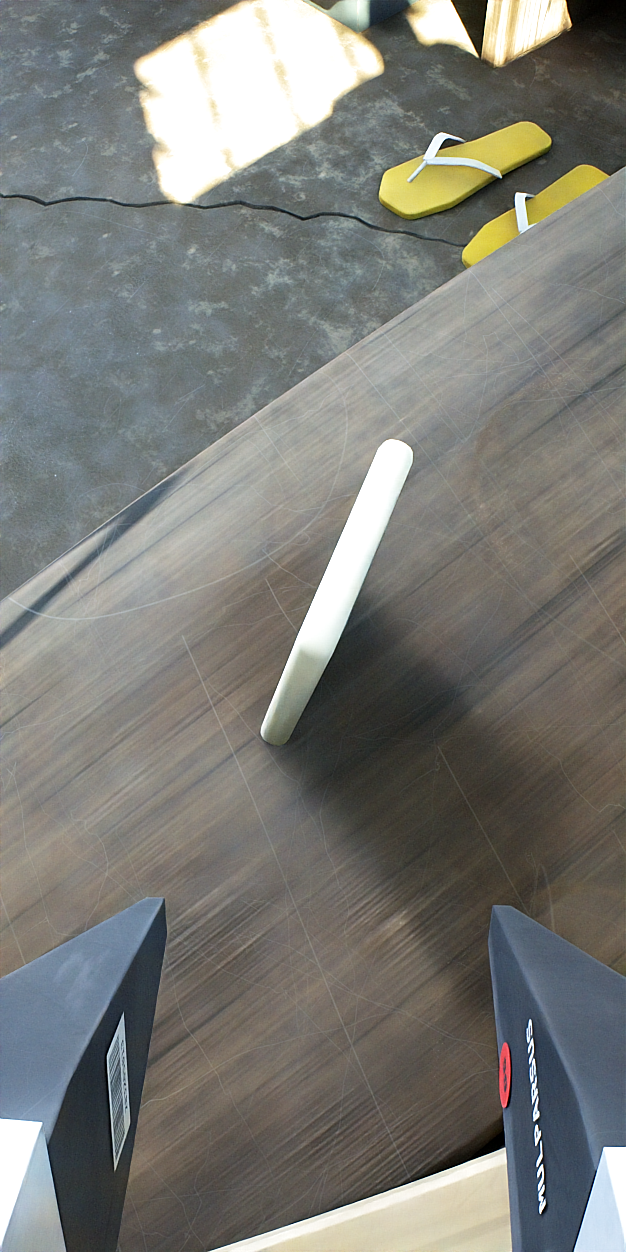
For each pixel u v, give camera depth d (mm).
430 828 202
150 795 213
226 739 213
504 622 209
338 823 205
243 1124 195
